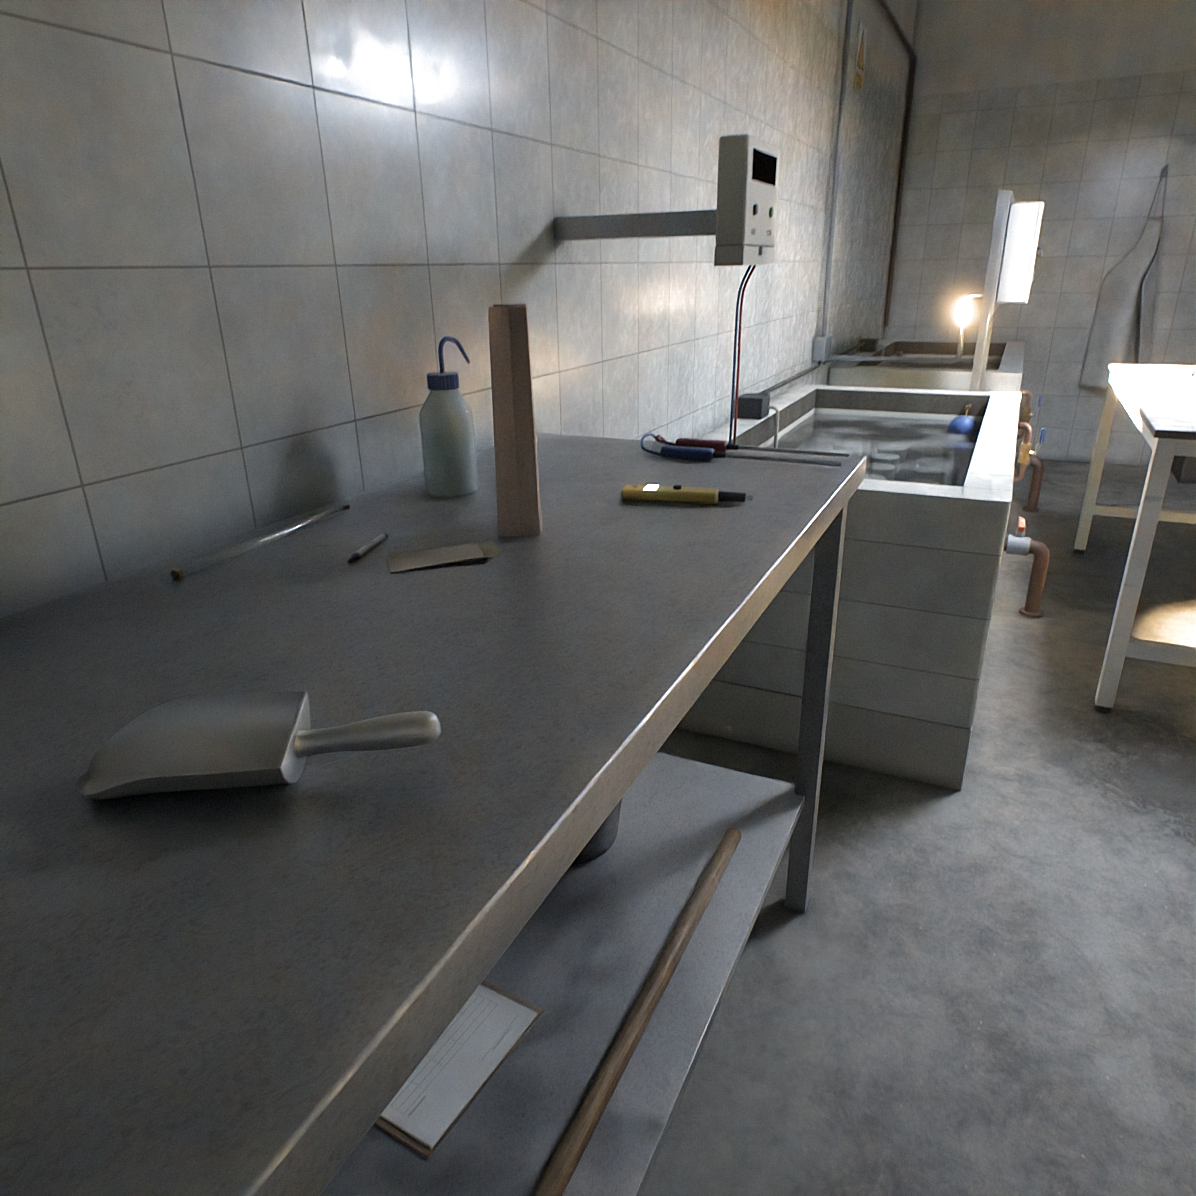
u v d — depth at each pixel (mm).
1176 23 4368
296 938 393
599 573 855
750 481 1206
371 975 372
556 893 1324
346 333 1118
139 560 893
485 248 1374
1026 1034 1380
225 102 905
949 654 1913
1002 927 1602
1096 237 4824
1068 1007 1428
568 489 1182
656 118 1890
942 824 1898
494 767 525
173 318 887
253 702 541
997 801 1975
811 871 1646
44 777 524
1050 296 5020
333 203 1064
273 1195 296
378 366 1184
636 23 1735
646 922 1262
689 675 653
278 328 1015
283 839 462
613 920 1267
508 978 1167
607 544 944
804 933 1597
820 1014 1424
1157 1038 1368
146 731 539
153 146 840
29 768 534
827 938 1584
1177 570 3404
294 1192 307
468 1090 1003
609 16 1629
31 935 398
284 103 974
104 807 493
